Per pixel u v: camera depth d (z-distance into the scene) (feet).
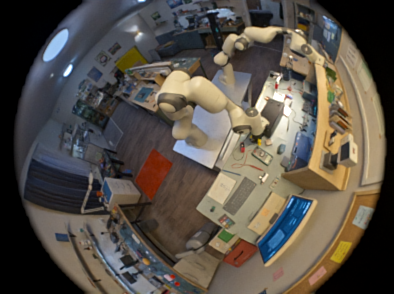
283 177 2.184
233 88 3.608
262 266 1.248
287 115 2.480
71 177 3.903
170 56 11.391
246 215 2.224
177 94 1.228
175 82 1.242
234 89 3.580
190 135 2.651
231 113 2.045
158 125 7.649
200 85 1.190
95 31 2.557
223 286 1.426
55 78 1.955
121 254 2.506
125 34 7.504
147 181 6.532
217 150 3.143
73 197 2.960
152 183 6.358
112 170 5.938
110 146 9.574
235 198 2.429
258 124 1.784
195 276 2.184
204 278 2.170
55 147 3.947
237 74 3.761
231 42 1.974
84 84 7.294
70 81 5.420
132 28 7.508
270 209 1.913
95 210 3.545
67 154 5.043
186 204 5.312
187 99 1.359
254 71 6.384
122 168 7.822
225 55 2.640
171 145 6.712
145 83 5.637
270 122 2.214
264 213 1.932
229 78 3.496
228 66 3.003
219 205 2.524
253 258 1.848
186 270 2.381
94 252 1.660
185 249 4.451
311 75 1.970
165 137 7.070
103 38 5.649
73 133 7.093
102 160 6.932
